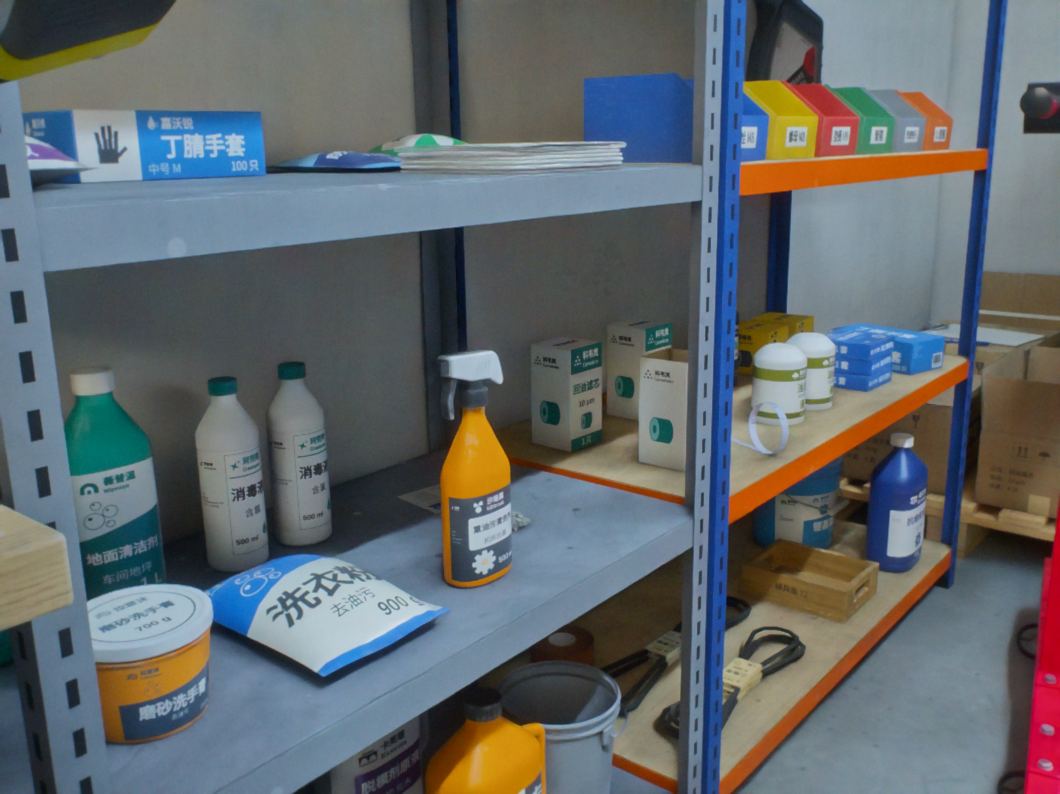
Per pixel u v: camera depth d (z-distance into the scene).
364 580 1.048
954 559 2.394
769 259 2.518
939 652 2.102
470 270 1.676
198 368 1.300
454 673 1.001
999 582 2.424
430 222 0.887
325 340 1.457
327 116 1.403
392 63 1.481
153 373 1.251
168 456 1.284
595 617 2.067
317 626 0.975
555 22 1.756
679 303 2.219
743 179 1.322
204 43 1.242
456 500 1.114
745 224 2.406
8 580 0.456
